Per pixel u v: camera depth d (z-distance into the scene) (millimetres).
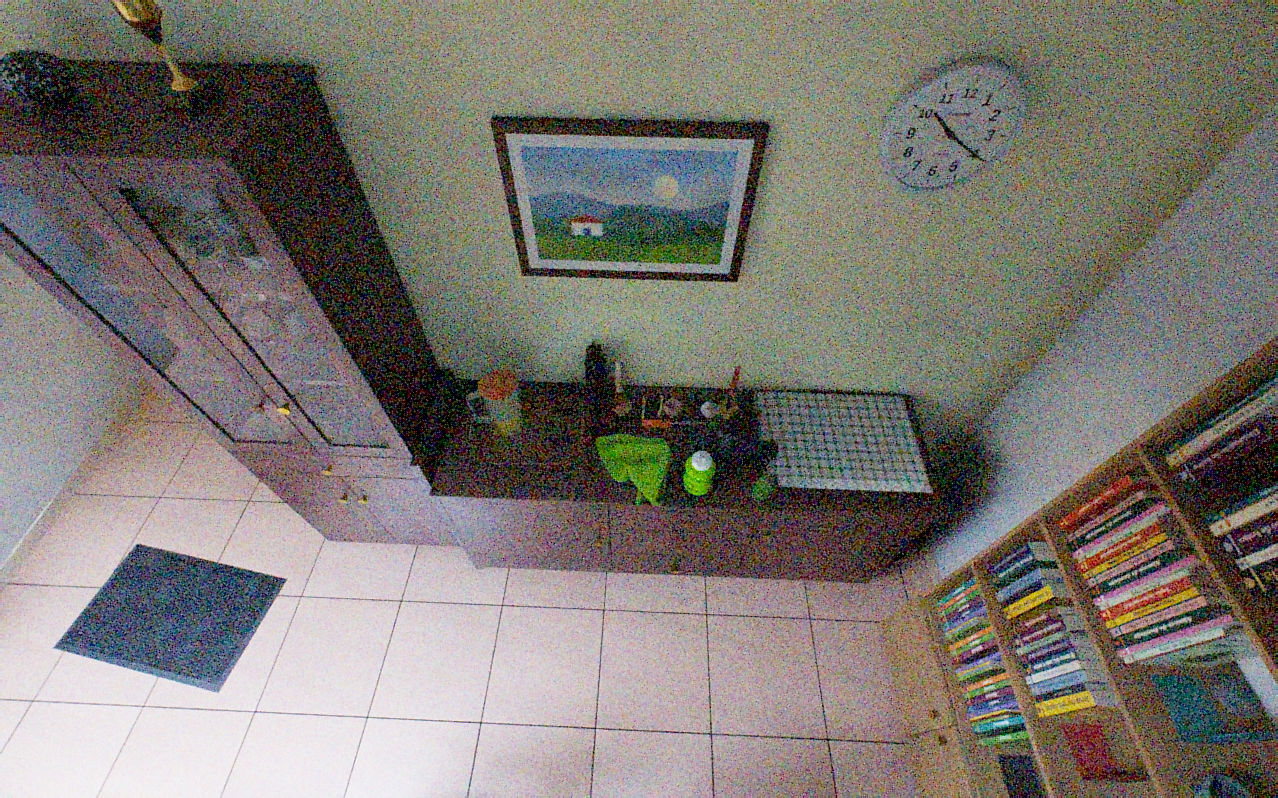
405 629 2231
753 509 1671
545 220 1406
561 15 1054
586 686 2107
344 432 1797
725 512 1741
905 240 1430
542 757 1968
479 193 1371
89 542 2450
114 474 2660
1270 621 885
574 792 1906
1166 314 1346
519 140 1236
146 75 1108
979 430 2078
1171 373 1328
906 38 1061
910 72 1109
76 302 1238
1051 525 1339
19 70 974
